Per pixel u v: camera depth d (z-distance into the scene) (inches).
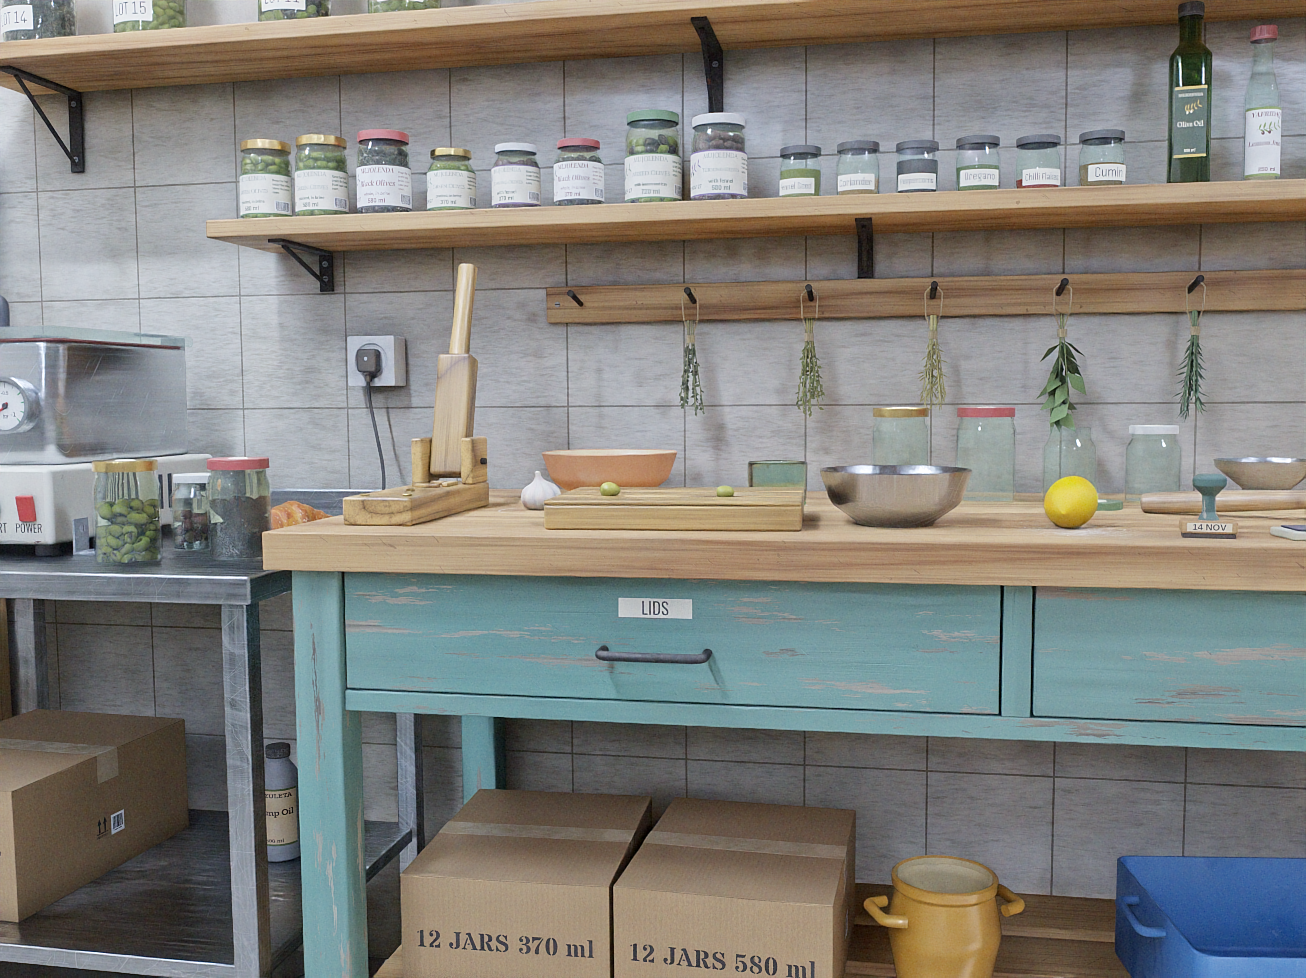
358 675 57.72
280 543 56.27
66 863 70.84
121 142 86.21
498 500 73.04
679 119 78.61
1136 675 51.00
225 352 85.93
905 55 75.65
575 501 56.03
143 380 75.31
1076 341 75.05
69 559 65.42
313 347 84.63
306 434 85.24
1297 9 69.62
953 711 52.57
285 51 76.82
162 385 77.31
